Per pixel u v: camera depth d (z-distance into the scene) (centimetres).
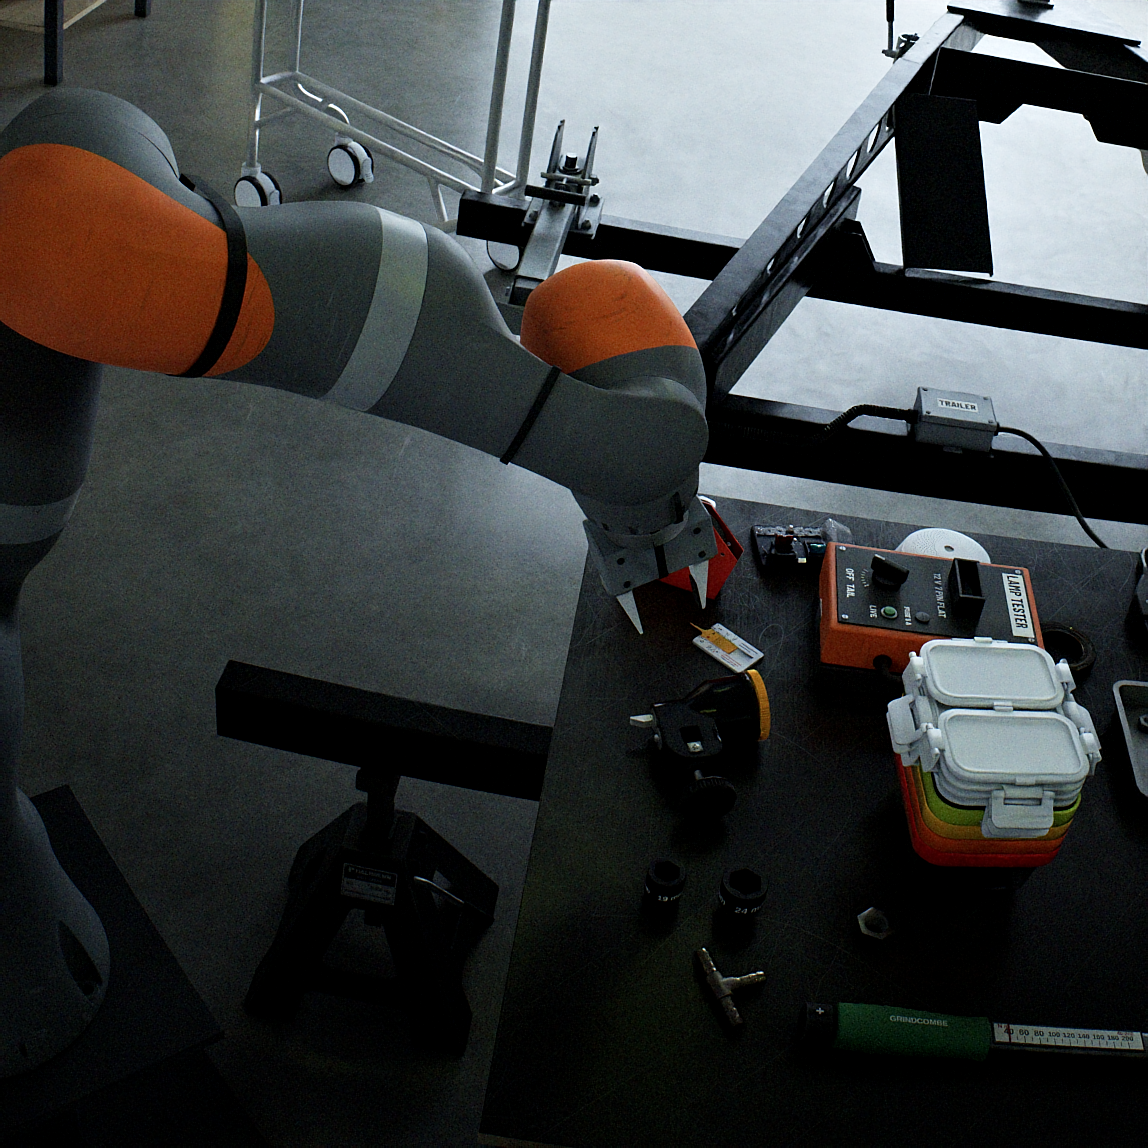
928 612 139.8
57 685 182.7
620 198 368.0
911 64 288.8
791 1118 92.4
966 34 336.8
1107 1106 96.3
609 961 103.5
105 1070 98.4
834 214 251.4
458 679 203.5
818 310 332.2
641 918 108.2
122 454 233.9
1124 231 405.8
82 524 215.1
